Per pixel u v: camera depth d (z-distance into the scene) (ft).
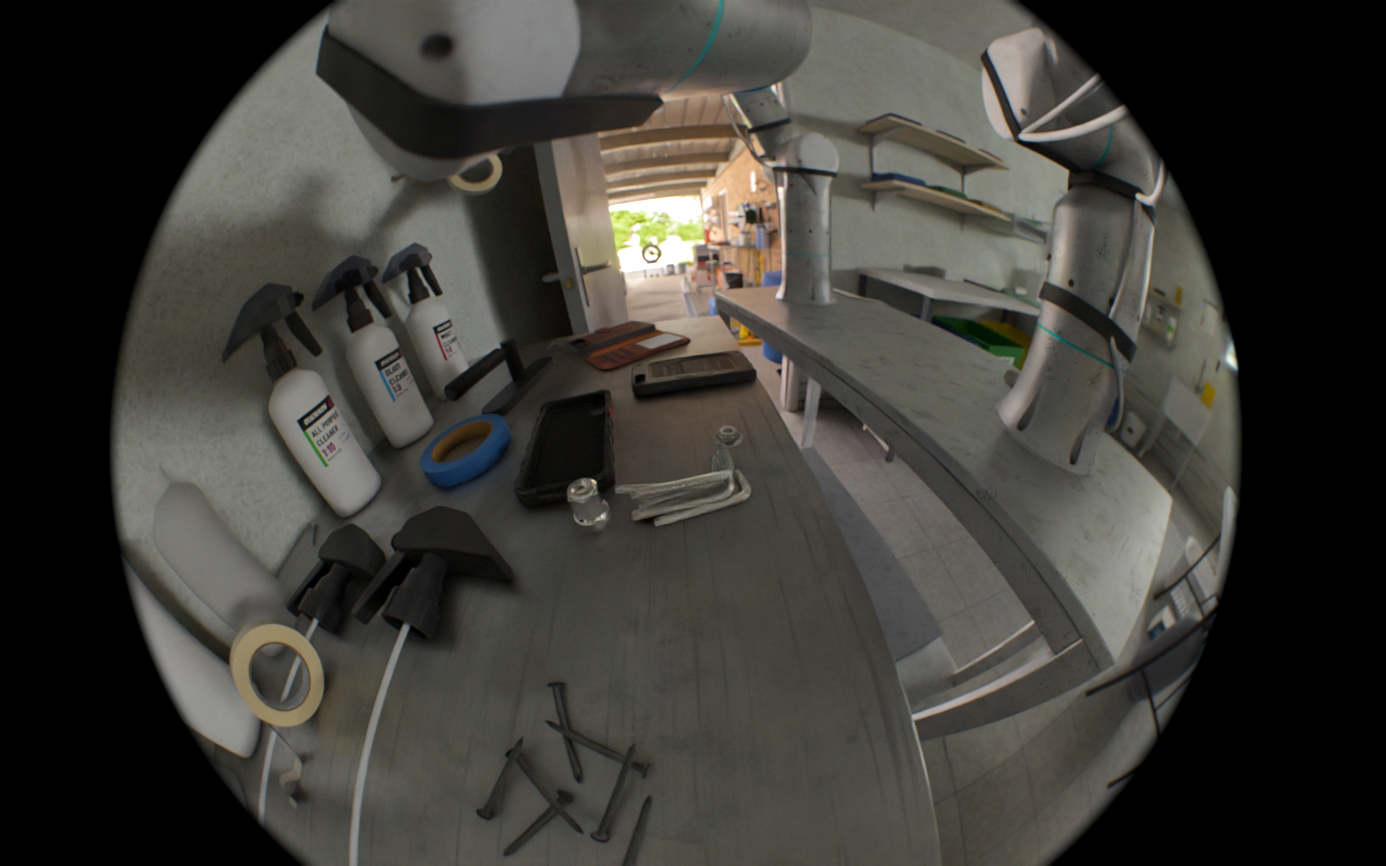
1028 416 0.691
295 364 0.536
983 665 1.293
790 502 0.661
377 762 0.212
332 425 0.665
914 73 1.940
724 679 0.392
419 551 0.536
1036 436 0.647
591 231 2.650
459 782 0.236
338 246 0.787
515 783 0.256
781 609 0.472
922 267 4.386
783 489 0.695
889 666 0.351
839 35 1.786
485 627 0.479
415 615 0.409
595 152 2.997
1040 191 2.572
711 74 0.230
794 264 2.148
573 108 0.173
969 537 3.259
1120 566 0.253
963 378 1.102
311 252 0.640
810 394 3.755
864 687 0.337
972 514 0.672
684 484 0.642
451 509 0.625
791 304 2.261
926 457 0.855
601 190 3.340
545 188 1.654
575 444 0.919
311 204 0.535
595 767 0.291
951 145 2.338
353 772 0.170
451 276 1.755
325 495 0.676
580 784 0.268
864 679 0.347
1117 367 0.317
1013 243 3.626
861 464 4.817
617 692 0.388
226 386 0.353
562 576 0.571
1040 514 0.492
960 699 0.653
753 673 0.393
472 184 0.845
